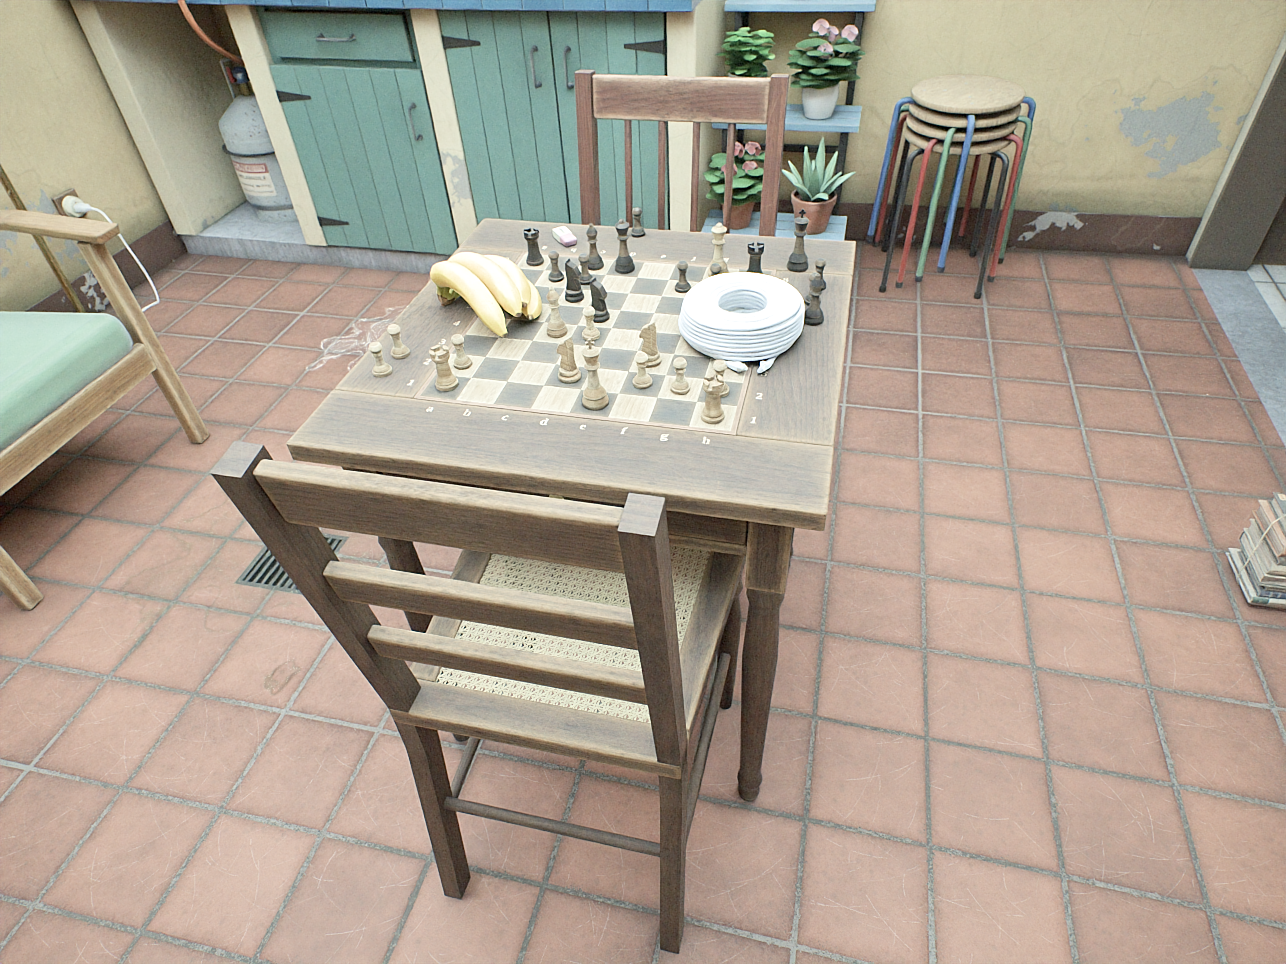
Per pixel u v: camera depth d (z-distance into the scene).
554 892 1.324
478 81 2.433
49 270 2.643
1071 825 1.370
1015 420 2.171
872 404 2.252
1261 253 2.690
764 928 1.271
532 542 0.678
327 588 0.831
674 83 1.470
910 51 2.576
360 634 0.906
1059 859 1.330
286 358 2.565
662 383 1.079
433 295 1.286
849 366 2.394
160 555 1.940
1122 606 1.701
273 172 3.001
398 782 1.479
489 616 0.803
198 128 3.023
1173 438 2.088
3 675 1.702
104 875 1.384
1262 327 2.440
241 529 1.993
